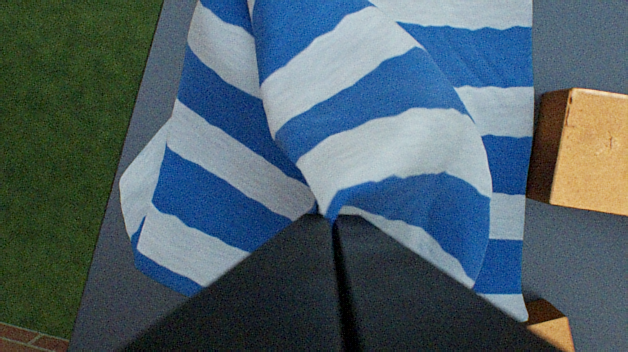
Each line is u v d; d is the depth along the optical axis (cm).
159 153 22.9
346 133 14.0
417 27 20.3
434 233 19.6
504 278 23.2
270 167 20.7
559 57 22.4
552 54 22.4
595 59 22.4
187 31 22.6
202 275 22.3
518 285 23.0
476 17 21.7
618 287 23.3
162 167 22.2
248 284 6.0
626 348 23.6
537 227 23.1
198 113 21.4
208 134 21.6
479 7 21.7
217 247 22.5
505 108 22.5
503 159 22.7
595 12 22.2
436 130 15.1
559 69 22.4
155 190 22.2
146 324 23.9
